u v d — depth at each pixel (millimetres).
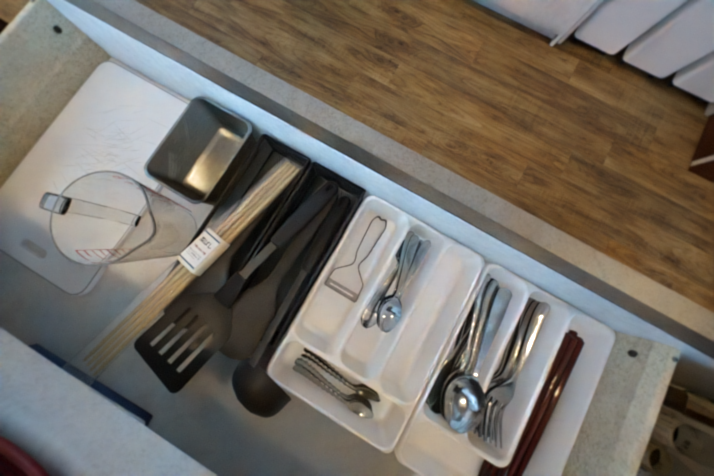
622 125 1078
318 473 300
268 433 306
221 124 352
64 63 338
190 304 271
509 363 287
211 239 281
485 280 299
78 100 360
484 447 275
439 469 282
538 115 1084
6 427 134
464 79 1107
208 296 277
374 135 215
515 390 293
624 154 1059
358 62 1117
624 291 197
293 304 326
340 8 1157
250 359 263
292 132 263
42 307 326
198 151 347
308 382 302
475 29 1144
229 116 310
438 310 322
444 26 1145
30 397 149
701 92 1037
